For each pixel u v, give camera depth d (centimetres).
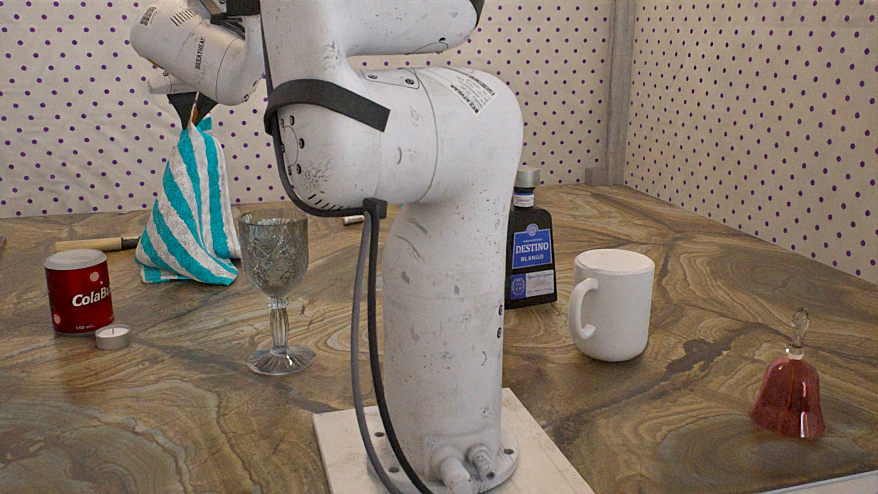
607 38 167.0
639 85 163.5
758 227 130.3
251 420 70.3
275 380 78.2
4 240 123.1
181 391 75.8
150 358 83.2
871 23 104.9
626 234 132.4
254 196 154.3
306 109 48.0
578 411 72.1
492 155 52.9
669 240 128.8
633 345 80.7
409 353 56.5
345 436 65.8
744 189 133.1
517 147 54.1
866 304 99.8
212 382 77.7
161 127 145.9
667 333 90.3
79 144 142.6
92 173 144.6
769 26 124.1
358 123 47.6
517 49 161.8
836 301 100.8
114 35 139.5
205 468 62.8
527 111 166.2
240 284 106.7
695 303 100.0
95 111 141.9
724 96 136.4
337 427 67.3
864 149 107.6
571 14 163.2
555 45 164.0
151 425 69.4
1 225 137.0
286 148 51.0
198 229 109.1
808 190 118.5
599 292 79.2
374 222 48.5
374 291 45.7
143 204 148.6
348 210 49.8
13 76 136.6
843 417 71.2
